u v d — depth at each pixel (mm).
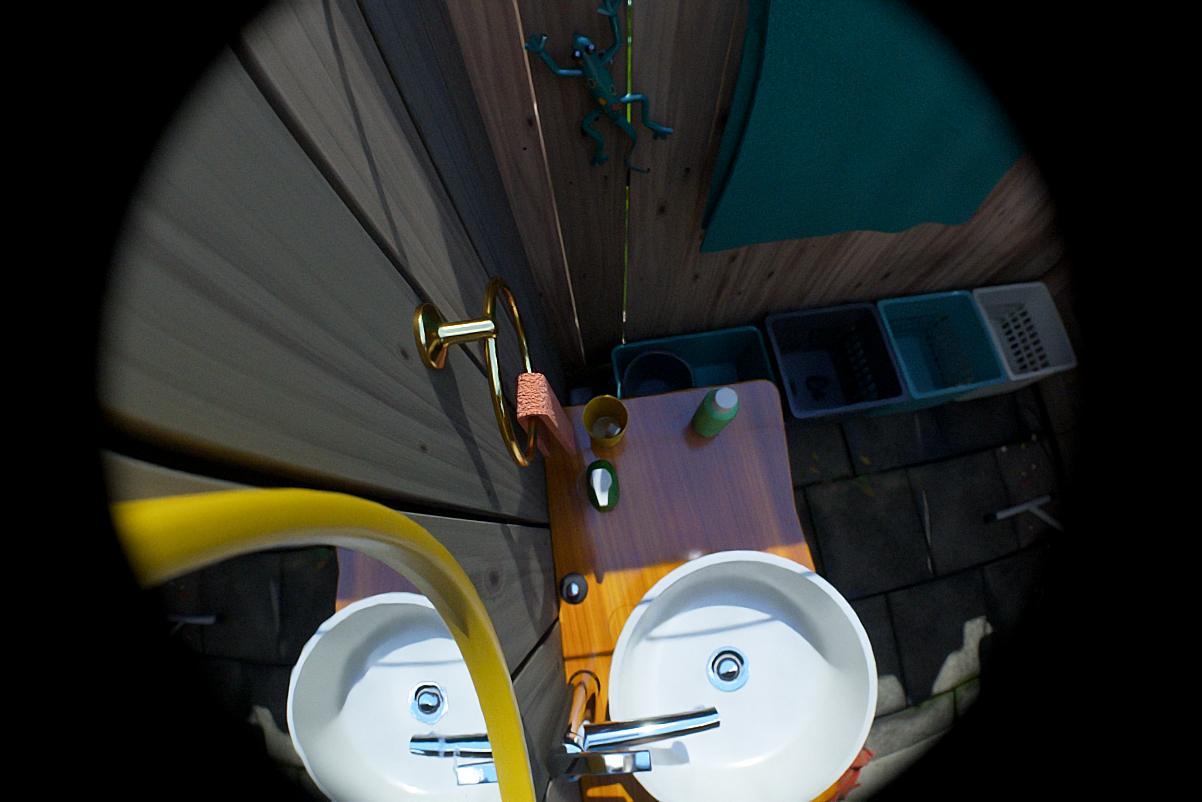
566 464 764
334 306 192
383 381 231
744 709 597
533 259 993
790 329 1445
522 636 436
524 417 443
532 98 623
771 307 1380
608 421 782
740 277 1185
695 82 627
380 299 240
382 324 238
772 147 598
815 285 1277
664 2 509
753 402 782
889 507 1439
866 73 488
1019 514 1384
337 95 208
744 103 545
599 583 694
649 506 731
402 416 248
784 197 701
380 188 255
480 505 370
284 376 152
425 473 268
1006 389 1490
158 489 94
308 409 164
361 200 229
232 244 131
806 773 505
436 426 298
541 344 1001
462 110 503
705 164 792
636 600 682
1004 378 1243
